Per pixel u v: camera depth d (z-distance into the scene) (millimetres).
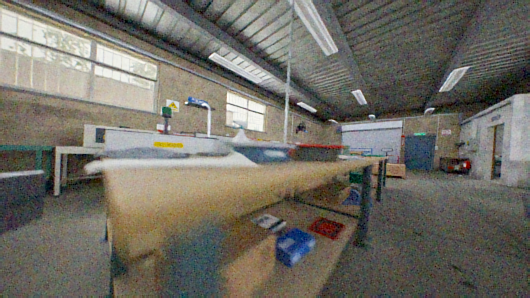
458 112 6158
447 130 6338
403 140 7246
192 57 3429
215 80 3925
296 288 502
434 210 1714
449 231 1242
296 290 495
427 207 1807
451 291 688
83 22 2300
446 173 5524
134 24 2680
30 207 367
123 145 571
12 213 331
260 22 2534
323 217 1062
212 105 3959
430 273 790
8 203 318
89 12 2278
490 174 4240
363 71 3972
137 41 2779
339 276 752
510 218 1553
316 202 1378
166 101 3173
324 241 774
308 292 489
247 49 3178
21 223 349
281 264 607
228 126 4360
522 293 689
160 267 445
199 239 130
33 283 662
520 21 2383
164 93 3139
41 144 2081
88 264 778
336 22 2391
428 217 1513
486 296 669
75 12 2240
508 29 2518
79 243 942
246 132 4900
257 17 2462
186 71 3438
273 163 359
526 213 1560
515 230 1295
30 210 367
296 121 7278
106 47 2571
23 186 349
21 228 1088
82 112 2337
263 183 146
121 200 81
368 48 3074
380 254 928
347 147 2015
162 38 3012
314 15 1796
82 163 2363
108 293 627
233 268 409
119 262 525
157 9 2356
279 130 6266
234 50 2958
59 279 686
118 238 70
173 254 131
